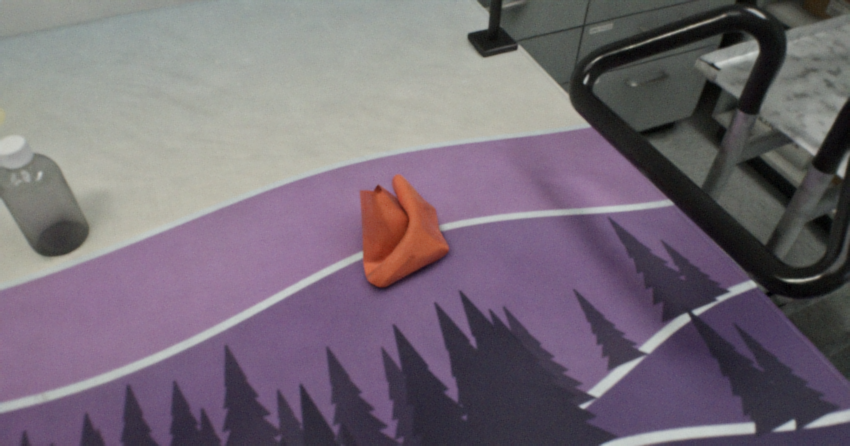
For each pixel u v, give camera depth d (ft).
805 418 1.966
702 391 2.020
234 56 3.206
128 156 2.674
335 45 3.310
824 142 2.228
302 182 2.605
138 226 2.410
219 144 2.747
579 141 2.848
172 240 2.369
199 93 2.987
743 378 2.057
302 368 2.025
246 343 2.080
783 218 2.492
